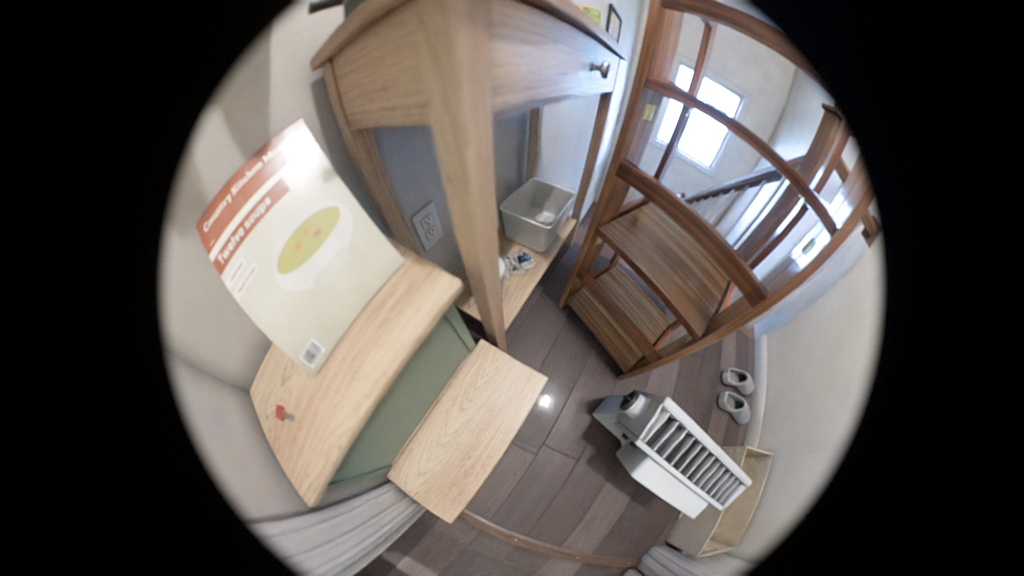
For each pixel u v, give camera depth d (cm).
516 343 69.8
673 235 44.4
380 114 13.1
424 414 35.6
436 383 35.0
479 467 31.4
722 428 48.9
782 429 25.6
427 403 34.8
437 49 6.7
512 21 7.2
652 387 61.6
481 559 27.9
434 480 28.7
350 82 10.2
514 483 45.7
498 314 39.7
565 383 63.2
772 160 9.3
